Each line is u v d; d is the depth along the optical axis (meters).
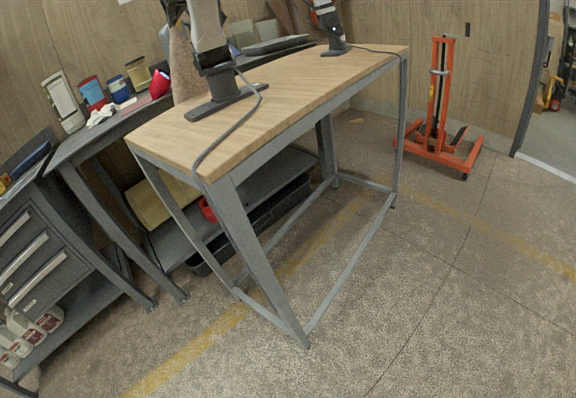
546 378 0.474
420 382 0.674
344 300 0.998
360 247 1.037
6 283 0.470
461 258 1.016
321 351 0.848
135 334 0.970
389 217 1.304
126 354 0.884
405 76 0.838
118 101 0.924
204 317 1.026
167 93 0.700
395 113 2.166
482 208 1.206
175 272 1.253
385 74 1.987
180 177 0.357
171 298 1.124
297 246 1.269
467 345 0.721
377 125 2.133
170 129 0.441
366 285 1.032
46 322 0.739
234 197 0.323
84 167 1.036
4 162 0.644
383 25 1.687
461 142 1.736
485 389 0.567
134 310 1.081
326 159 1.491
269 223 1.389
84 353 0.866
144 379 0.791
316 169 1.759
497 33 1.078
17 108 0.624
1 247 0.446
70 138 0.720
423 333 0.813
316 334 0.905
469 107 1.578
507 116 1.363
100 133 0.563
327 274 1.113
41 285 0.610
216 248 1.343
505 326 0.716
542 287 0.762
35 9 0.467
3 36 0.389
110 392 0.719
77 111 0.777
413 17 1.462
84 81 0.741
